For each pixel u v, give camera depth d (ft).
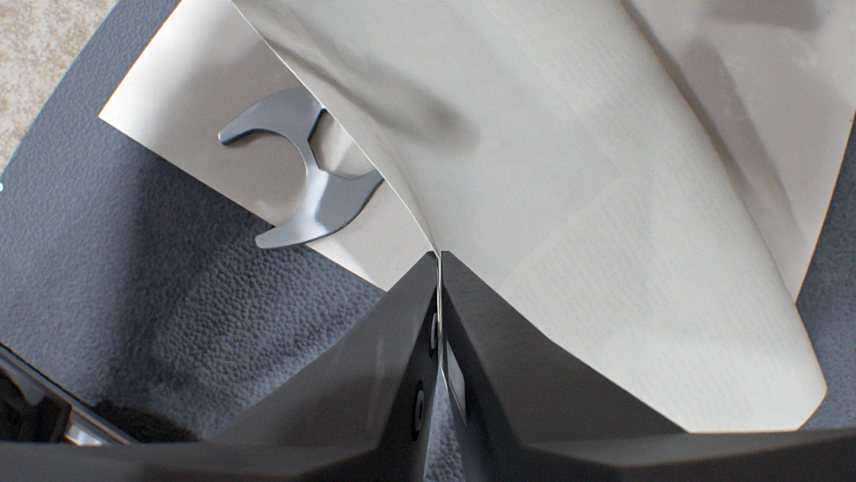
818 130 0.710
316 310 0.672
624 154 0.564
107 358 0.661
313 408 0.179
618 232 0.547
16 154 0.725
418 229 0.687
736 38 0.741
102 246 0.693
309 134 0.700
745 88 0.724
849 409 0.632
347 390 0.190
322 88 0.323
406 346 0.221
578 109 0.566
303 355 0.661
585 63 0.578
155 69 0.742
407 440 0.218
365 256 0.680
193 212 0.701
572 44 0.581
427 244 0.682
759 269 0.575
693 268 0.558
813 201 0.688
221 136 0.702
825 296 0.665
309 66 0.335
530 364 0.206
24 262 0.689
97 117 0.734
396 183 0.312
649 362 0.529
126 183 0.711
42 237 0.697
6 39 3.862
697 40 0.740
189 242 0.693
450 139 0.493
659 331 0.539
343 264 0.678
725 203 0.580
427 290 0.277
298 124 0.703
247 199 0.698
